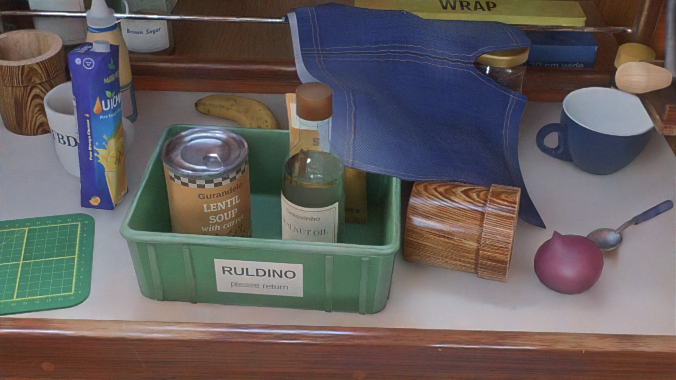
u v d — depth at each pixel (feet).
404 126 2.535
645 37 3.056
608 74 3.175
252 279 2.221
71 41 3.334
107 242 2.521
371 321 2.276
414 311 2.312
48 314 2.266
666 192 2.810
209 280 2.237
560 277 2.298
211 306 2.307
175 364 2.111
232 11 3.825
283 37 3.616
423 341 2.058
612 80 3.105
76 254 2.457
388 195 2.511
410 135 2.527
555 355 2.069
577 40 3.284
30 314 2.264
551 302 2.356
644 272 2.472
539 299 2.365
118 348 2.075
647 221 2.676
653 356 2.066
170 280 2.248
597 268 2.293
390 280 2.279
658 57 3.158
